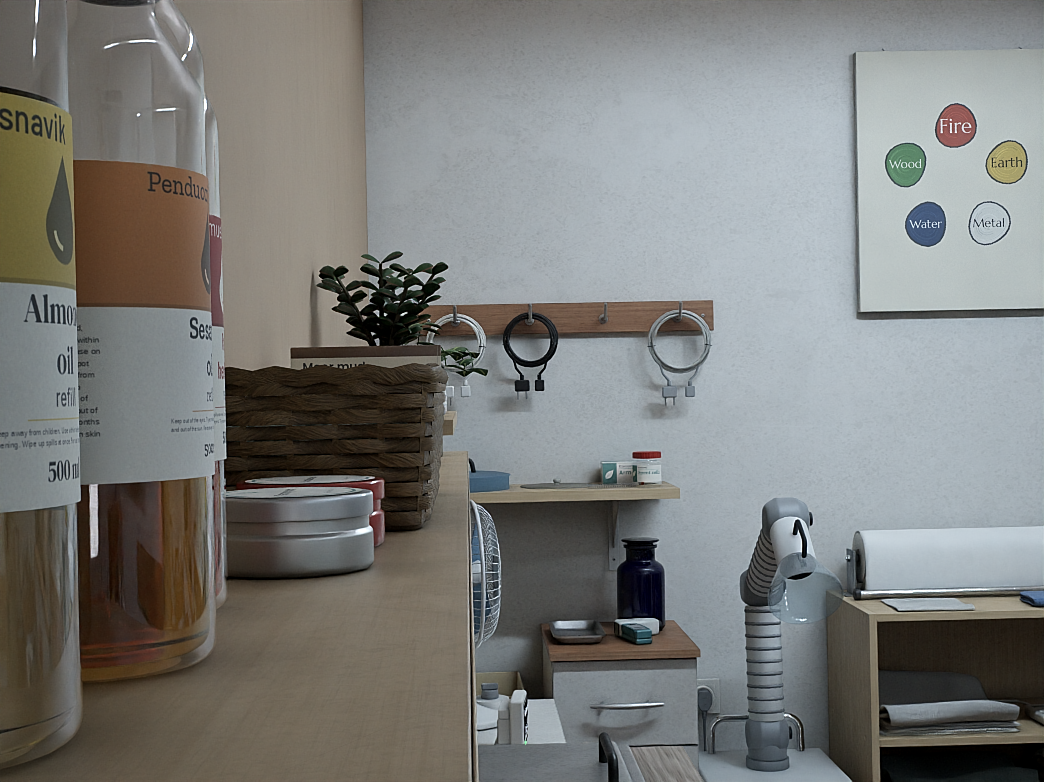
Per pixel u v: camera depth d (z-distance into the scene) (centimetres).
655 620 322.4
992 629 345.8
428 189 342.2
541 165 343.2
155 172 37.9
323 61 240.0
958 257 344.2
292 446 75.2
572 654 303.3
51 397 29.7
